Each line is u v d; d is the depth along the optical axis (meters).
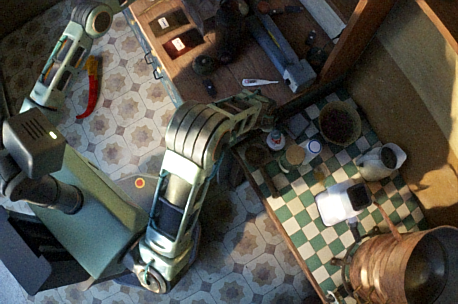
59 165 0.503
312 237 1.161
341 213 1.014
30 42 2.113
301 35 1.216
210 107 0.647
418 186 1.160
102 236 0.700
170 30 1.188
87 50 0.835
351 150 1.252
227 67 1.166
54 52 0.815
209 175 0.641
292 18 1.235
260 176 1.212
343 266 1.066
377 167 1.109
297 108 1.304
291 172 1.221
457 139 0.860
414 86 0.942
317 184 1.213
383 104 1.142
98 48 2.107
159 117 1.993
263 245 1.823
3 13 1.931
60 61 0.801
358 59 1.145
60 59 0.805
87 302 1.685
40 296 1.669
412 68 0.911
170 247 0.665
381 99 1.139
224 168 1.565
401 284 0.686
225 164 1.495
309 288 1.764
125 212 0.736
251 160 1.218
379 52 1.018
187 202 0.616
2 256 0.595
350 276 1.018
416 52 0.860
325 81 1.172
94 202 0.719
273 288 1.760
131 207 0.761
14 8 1.967
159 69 1.436
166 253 0.672
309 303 1.610
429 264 0.791
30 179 0.465
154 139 1.957
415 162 1.116
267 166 1.223
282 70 1.129
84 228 0.702
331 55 0.987
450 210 1.024
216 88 1.143
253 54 1.184
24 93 2.005
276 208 1.184
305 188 1.207
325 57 1.145
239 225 1.847
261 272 1.782
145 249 0.689
